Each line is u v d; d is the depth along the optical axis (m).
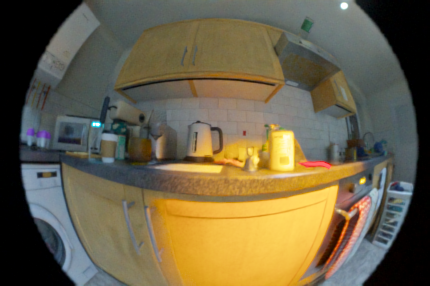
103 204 0.211
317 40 0.645
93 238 0.186
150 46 0.563
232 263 0.211
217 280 0.202
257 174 0.232
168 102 0.843
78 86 0.436
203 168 0.323
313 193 0.229
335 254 0.185
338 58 0.713
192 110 0.843
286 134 0.267
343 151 0.732
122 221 0.211
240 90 0.741
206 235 0.219
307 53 0.450
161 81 0.590
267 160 0.352
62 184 0.207
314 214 0.229
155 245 0.172
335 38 0.451
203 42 0.570
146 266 0.196
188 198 0.221
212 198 0.223
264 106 0.864
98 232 0.195
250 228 0.223
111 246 0.193
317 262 0.203
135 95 0.718
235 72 0.552
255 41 0.586
